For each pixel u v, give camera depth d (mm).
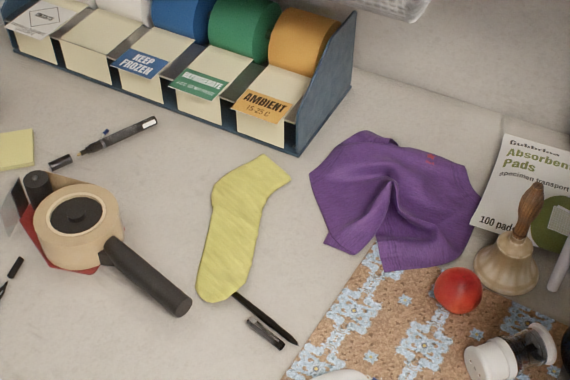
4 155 1072
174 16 1149
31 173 980
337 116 1143
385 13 850
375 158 1038
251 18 1099
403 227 982
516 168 1016
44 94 1182
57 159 1056
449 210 1002
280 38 1082
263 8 1103
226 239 961
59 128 1125
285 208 1010
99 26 1191
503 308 891
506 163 1030
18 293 912
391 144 1095
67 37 1170
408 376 828
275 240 970
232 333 872
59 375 834
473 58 1117
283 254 954
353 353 849
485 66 1116
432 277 923
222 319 885
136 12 1183
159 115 1145
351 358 844
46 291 914
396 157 1051
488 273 915
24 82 1203
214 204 1004
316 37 1064
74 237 905
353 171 1042
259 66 1117
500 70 1108
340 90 1148
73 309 896
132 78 1141
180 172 1058
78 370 838
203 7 1151
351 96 1177
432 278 922
